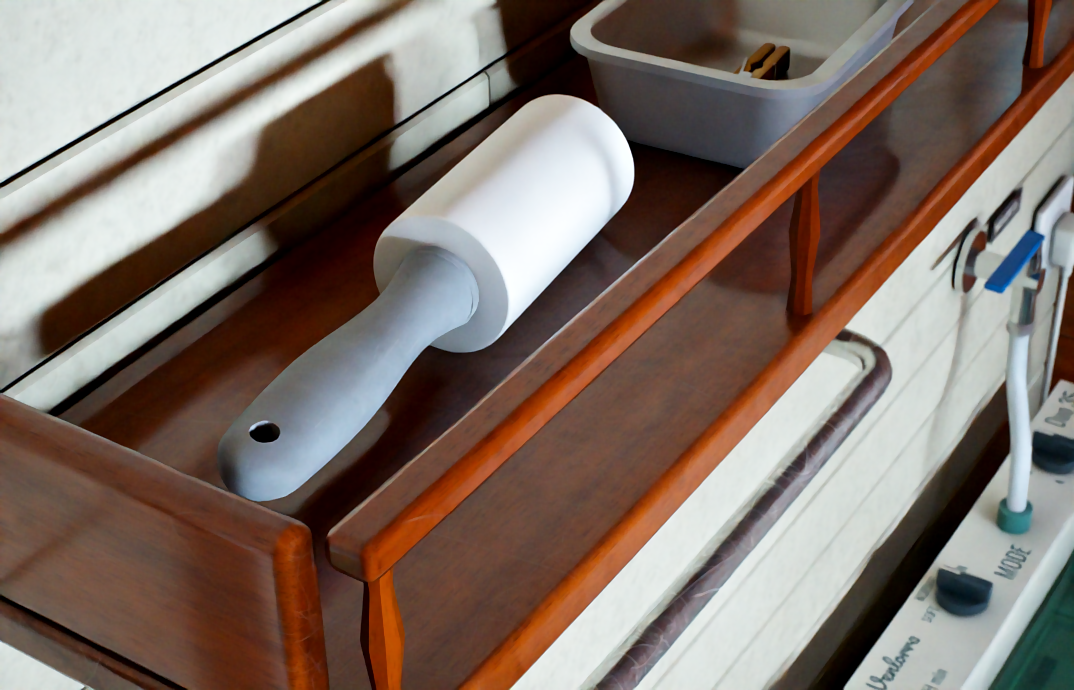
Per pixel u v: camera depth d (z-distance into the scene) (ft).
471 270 2.117
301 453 1.860
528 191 2.180
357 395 1.936
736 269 2.337
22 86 1.925
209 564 1.593
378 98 2.484
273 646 1.599
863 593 5.098
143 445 2.048
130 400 2.120
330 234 2.423
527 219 2.156
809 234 2.186
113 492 1.623
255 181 2.312
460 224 2.095
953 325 5.114
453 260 2.110
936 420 5.218
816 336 2.240
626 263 2.352
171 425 2.078
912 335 4.794
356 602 1.829
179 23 2.106
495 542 1.904
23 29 1.901
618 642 3.718
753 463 4.071
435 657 1.763
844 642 5.087
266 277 2.338
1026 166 5.296
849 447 4.610
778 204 2.039
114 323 2.167
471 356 2.184
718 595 4.121
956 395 5.325
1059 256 5.593
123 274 2.150
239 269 2.336
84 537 1.683
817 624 4.818
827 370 4.310
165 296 2.228
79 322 2.109
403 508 1.567
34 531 1.727
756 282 2.311
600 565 1.893
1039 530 5.100
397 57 2.494
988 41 2.904
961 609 4.798
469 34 2.627
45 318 2.058
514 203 2.155
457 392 2.124
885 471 4.955
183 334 2.232
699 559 2.742
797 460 2.928
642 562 3.703
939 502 5.508
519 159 2.215
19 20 1.893
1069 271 5.656
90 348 2.138
